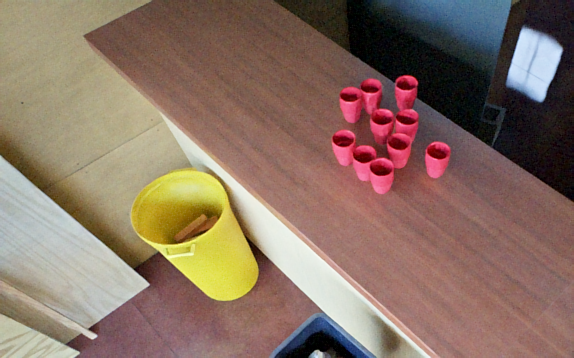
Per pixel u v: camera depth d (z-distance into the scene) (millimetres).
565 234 1140
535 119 2841
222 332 2233
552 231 1145
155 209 1922
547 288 1073
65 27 1465
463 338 1020
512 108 2887
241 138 1303
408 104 1299
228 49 1476
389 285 1083
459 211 1176
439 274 1094
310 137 1300
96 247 1982
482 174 1230
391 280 1089
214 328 2244
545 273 1091
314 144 1288
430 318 1043
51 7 1399
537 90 2955
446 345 1014
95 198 1955
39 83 1521
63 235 1837
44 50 1467
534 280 1083
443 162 1148
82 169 1827
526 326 1031
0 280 1735
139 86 1404
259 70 1430
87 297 2125
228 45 1484
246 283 2257
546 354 1001
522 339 1017
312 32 1508
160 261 2421
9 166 1539
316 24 2173
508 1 1923
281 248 1961
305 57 1454
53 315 1989
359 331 1943
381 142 1258
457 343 1015
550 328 1028
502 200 1190
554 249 1121
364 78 1407
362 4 2231
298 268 1987
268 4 1577
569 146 2738
